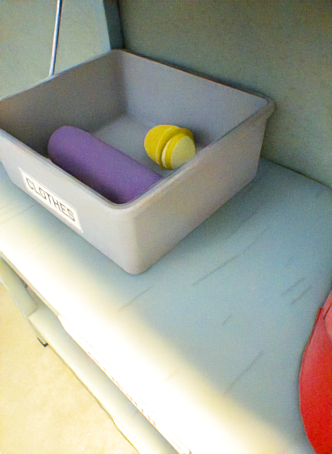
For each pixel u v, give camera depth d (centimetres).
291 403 34.0
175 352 38.1
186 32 57.2
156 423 34.2
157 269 45.5
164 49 62.5
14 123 55.5
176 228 45.3
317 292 41.8
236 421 33.3
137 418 69.9
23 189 56.3
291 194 53.0
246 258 45.7
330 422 30.8
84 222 44.9
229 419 33.4
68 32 79.8
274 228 48.8
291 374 35.8
